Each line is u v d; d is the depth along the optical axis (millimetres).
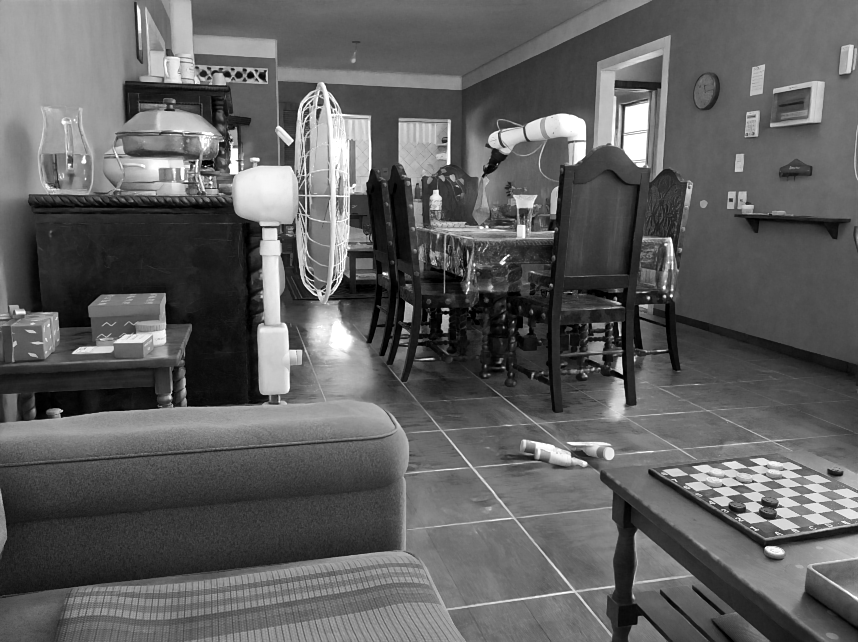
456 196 4999
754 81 4699
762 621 1065
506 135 4245
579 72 7123
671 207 3979
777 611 982
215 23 7671
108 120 3419
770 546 1130
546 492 2383
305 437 1111
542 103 8023
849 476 1441
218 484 1062
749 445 2853
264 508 1097
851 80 3956
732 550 1135
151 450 1054
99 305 1672
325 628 858
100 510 1031
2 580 1017
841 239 4058
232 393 2077
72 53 2729
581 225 3175
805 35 4266
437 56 9385
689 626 1392
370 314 5865
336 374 3910
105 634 817
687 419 3178
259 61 8430
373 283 7029
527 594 1772
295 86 10301
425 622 865
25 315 1569
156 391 1562
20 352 1484
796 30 4334
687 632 1372
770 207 4598
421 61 9749
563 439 2902
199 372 2044
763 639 1334
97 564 1048
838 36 4031
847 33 3971
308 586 942
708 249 5229
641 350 3963
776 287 4569
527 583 1822
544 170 8031
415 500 2310
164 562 1070
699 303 5354
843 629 929
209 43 8263
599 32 6701
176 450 1061
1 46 1917
